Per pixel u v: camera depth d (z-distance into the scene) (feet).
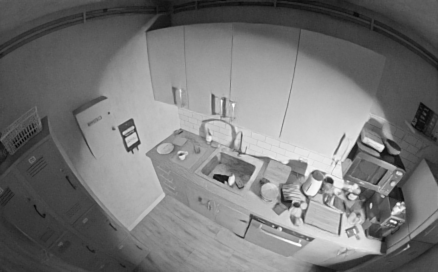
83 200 2.346
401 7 0.763
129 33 3.348
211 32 2.942
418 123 1.784
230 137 5.749
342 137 2.666
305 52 2.293
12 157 0.973
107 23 2.641
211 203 5.112
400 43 1.518
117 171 4.589
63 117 2.557
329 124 2.710
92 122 3.034
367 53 1.665
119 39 3.180
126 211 5.306
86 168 3.485
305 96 2.718
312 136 3.039
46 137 1.488
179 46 3.516
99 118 3.188
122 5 2.694
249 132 5.204
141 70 4.269
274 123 3.376
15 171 0.937
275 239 4.348
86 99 3.025
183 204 7.127
